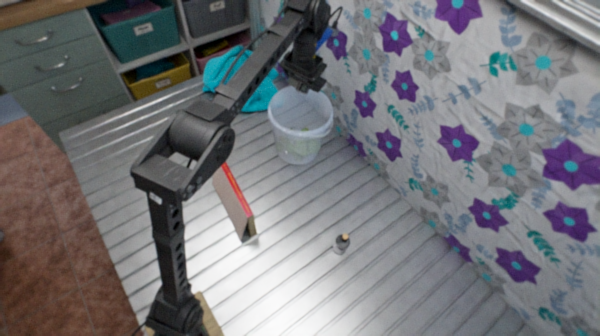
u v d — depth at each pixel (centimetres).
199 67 204.9
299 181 103.6
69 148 105.6
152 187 41.6
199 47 217.5
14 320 145.6
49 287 154.4
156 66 201.2
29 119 210.0
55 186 184.3
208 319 78.5
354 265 89.6
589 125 51.0
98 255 164.2
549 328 77.7
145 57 177.5
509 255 77.5
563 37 48.4
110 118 113.5
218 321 79.9
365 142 104.9
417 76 74.9
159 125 113.0
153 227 47.3
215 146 44.2
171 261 51.2
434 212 93.0
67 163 193.2
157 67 201.1
